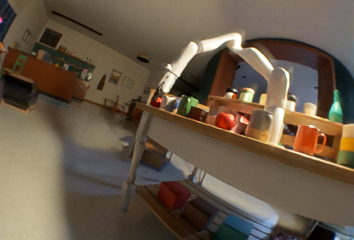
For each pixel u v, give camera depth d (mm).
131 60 6058
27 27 1124
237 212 719
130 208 710
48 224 201
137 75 6537
